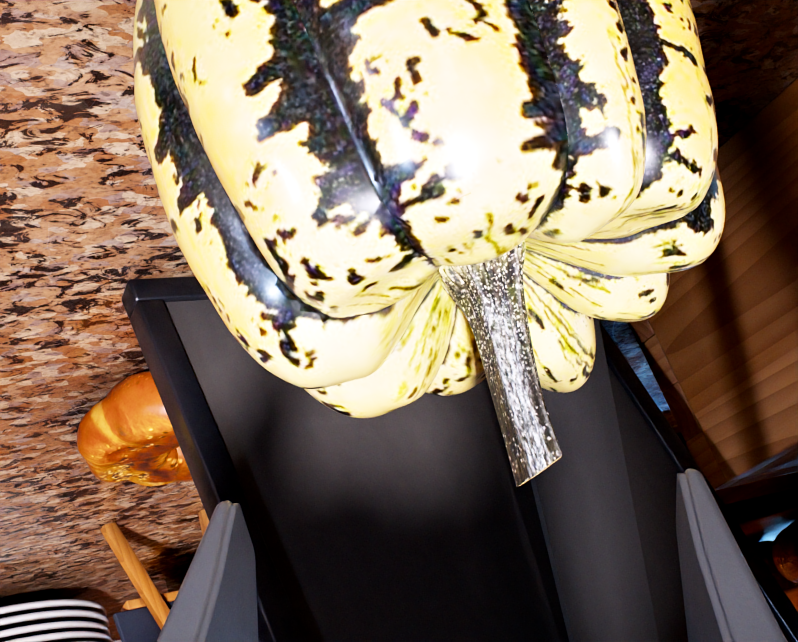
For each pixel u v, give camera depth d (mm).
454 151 182
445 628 381
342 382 220
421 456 430
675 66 202
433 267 202
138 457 506
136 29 238
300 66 193
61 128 334
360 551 388
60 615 730
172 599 671
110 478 525
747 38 428
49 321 435
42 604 723
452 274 224
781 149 479
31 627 710
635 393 508
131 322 426
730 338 508
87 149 347
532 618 400
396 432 433
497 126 182
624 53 188
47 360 463
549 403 391
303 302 207
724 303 509
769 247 487
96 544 707
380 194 188
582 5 188
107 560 746
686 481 147
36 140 335
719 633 129
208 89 197
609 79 185
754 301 496
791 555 838
